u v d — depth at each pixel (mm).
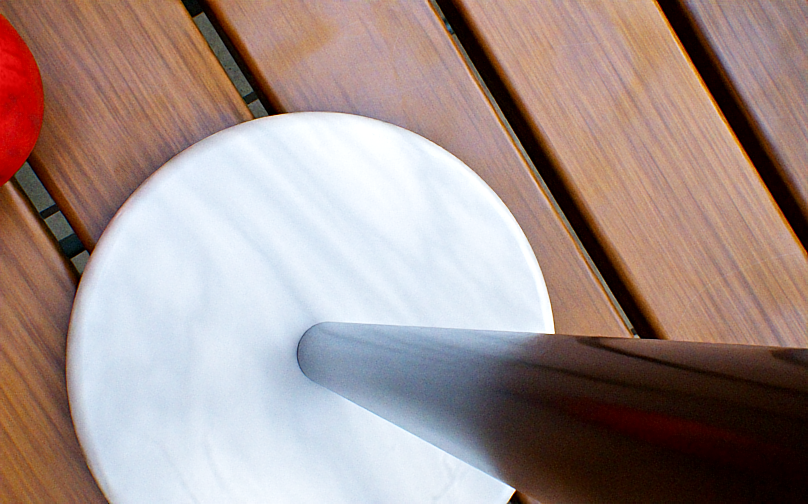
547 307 311
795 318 346
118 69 299
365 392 182
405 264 301
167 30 303
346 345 210
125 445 279
